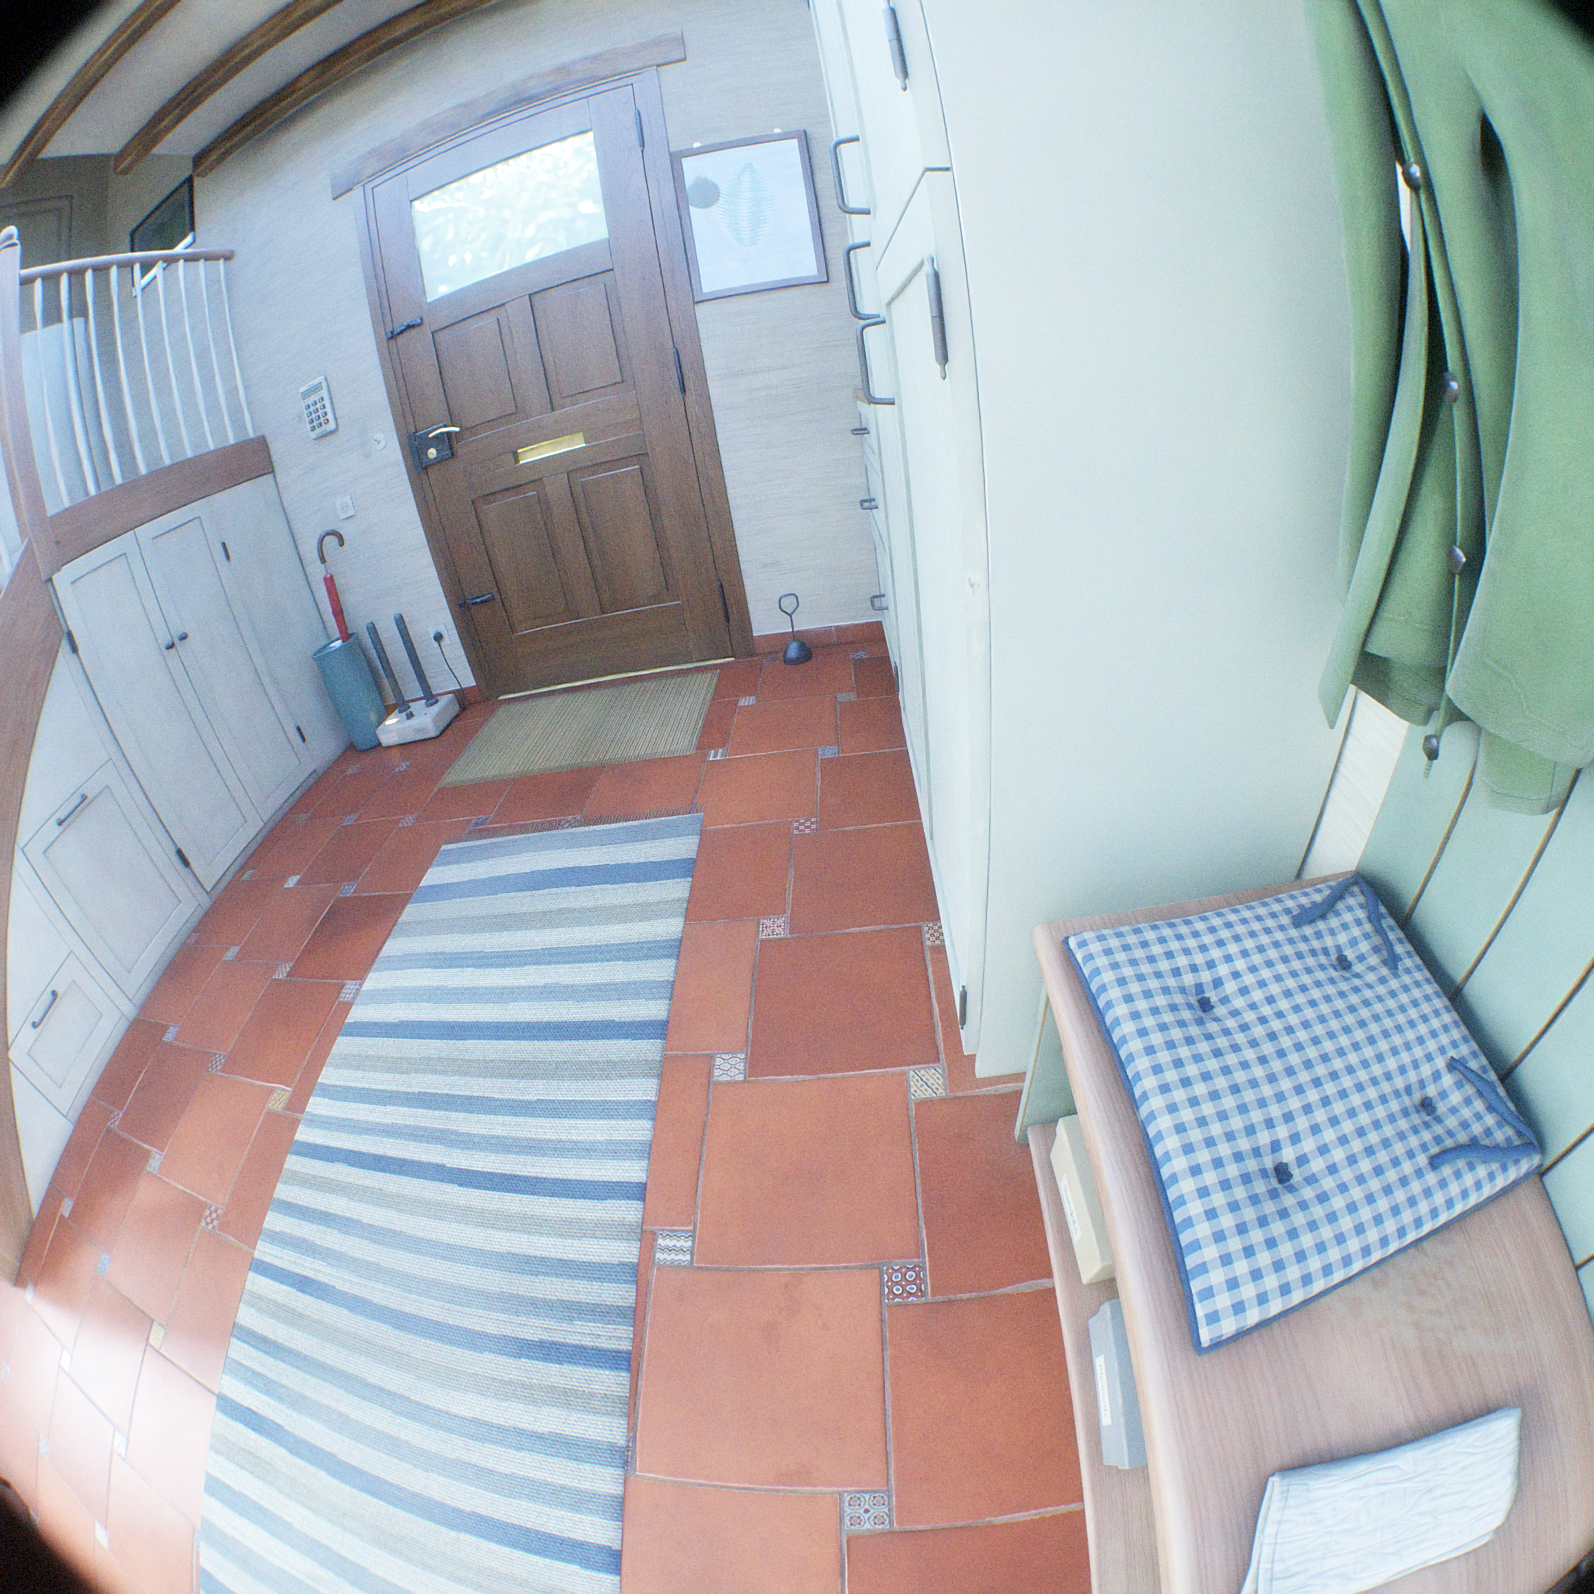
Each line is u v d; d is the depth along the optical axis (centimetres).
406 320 158.8
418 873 157.1
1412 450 24.4
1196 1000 47.5
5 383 46.7
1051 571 51.2
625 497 205.7
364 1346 59.6
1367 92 11.1
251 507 173.1
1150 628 53.9
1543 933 30.3
